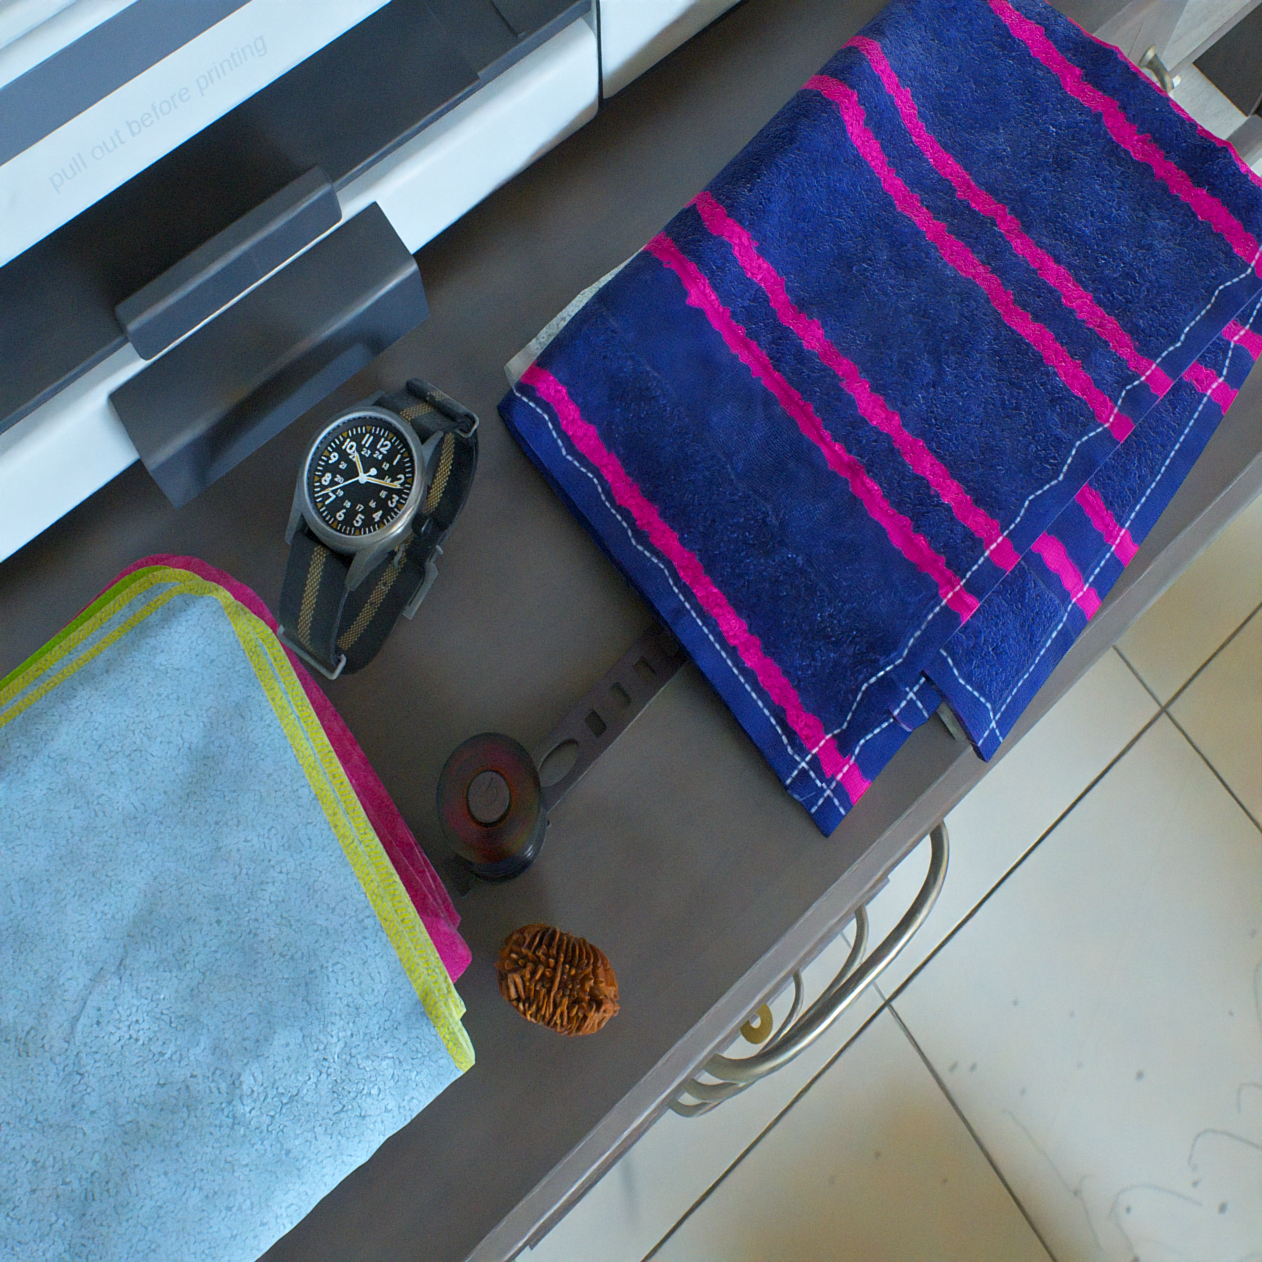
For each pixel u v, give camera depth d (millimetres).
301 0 288
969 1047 1016
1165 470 335
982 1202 974
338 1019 287
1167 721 1112
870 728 313
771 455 329
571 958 294
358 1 300
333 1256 291
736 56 421
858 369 339
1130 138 364
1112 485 331
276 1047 285
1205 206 354
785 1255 963
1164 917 1050
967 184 361
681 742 334
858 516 323
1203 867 1065
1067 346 340
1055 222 355
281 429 348
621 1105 304
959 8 378
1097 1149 986
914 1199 975
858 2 429
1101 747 1105
